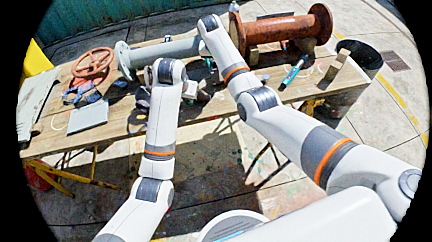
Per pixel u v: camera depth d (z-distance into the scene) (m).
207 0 2.934
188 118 0.744
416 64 1.955
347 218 0.116
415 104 1.597
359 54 1.337
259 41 0.831
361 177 0.208
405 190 0.155
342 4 2.888
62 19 2.551
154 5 2.864
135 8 2.826
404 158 1.300
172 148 0.440
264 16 0.971
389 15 2.723
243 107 0.410
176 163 1.428
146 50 0.786
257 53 0.850
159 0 2.795
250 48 0.839
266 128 0.358
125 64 0.776
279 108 0.384
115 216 0.313
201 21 0.527
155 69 0.415
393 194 0.163
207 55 0.663
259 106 0.392
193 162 1.426
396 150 1.349
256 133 1.541
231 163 1.402
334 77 0.783
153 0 2.791
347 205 0.122
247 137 1.524
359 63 1.383
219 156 1.441
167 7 2.948
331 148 0.248
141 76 0.811
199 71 0.902
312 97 0.796
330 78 0.800
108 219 1.203
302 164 0.283
